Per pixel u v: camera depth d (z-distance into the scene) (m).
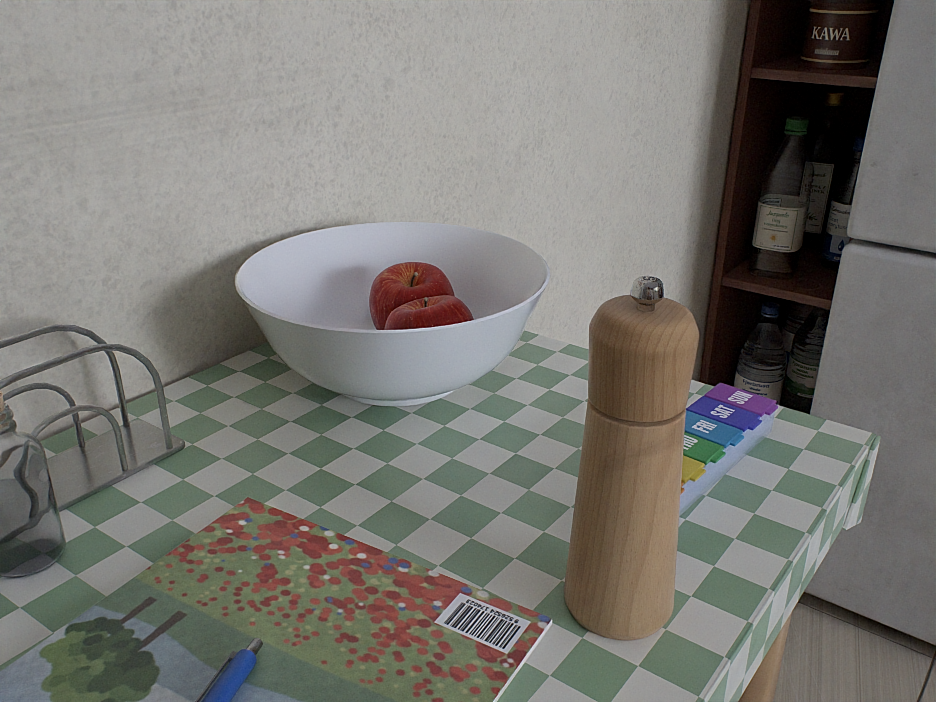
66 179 0.578
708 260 1.580
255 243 0.719
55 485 0.548
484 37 0.891
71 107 0.568
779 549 0.501
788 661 1.436
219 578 0.471
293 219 0.746
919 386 1.283
